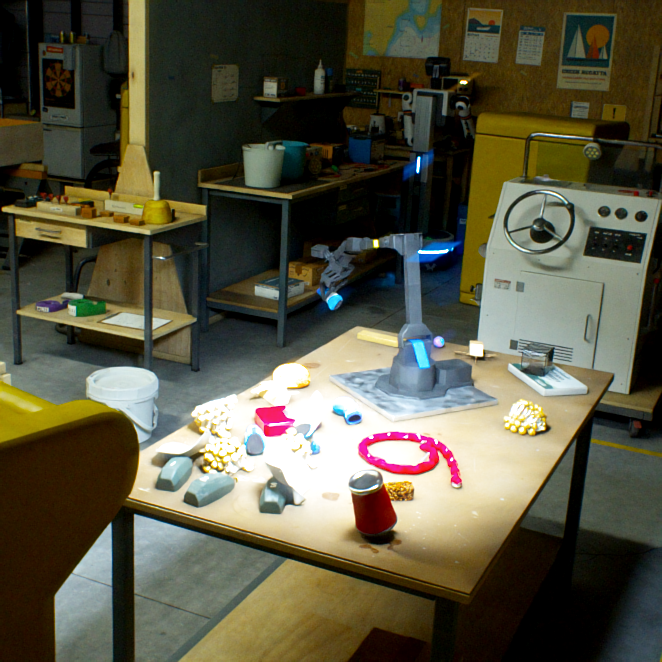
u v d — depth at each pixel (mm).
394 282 7543
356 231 7673
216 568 3479
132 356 5583
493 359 3283
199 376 5332
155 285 5476
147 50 5190
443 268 8079
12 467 1241
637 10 7858
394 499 2255
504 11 8287
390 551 2040
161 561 3503
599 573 3589
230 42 5900
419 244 2899
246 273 6550
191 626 3139
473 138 7974
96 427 1337
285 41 6497
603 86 8099
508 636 2809
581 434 3226
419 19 8599
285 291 5788
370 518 2044
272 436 2567
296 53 6660
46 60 9638
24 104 10499
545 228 4844
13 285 5225
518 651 2764
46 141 9874
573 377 3152
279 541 2063
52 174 9940
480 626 2849
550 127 6447
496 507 2256
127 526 2296
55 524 1336
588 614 3329
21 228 5130
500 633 2821
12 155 7294
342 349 3297
